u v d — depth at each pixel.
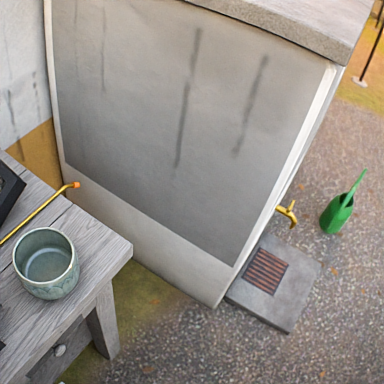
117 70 0.915
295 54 0.623
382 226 1.968
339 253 1.791
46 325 0.547
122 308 1.444
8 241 0.642
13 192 0.637
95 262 0.648
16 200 0.656
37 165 1.336
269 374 1.316
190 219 1.152
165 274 1.514
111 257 0.660
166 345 1.362
